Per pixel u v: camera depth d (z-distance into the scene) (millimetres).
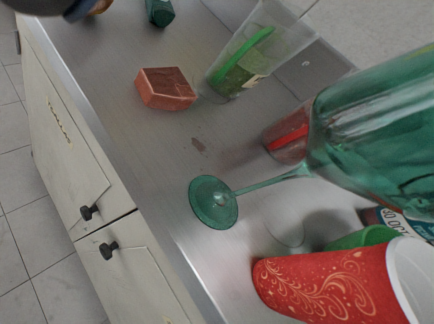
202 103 319
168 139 269
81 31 323
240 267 216
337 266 152
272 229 248
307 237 255
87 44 312
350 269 143
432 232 237
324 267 159
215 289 200
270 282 193
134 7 395
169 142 267
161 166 248
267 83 394
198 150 274
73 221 706
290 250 241
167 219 219
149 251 291
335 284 148
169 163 252
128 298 469
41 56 379
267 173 287
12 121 1245
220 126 306
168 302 295
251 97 360
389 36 298
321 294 154
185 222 223
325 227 270
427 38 275
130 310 492
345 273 144
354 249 154
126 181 253
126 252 368
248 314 197
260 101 361
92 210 418
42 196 1096
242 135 309
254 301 204
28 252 968
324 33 348
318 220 272
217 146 286
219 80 285
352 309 138
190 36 400
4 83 1352
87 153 353
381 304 124
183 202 233
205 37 413
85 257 767
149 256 293
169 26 396
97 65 298
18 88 1362
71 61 288
